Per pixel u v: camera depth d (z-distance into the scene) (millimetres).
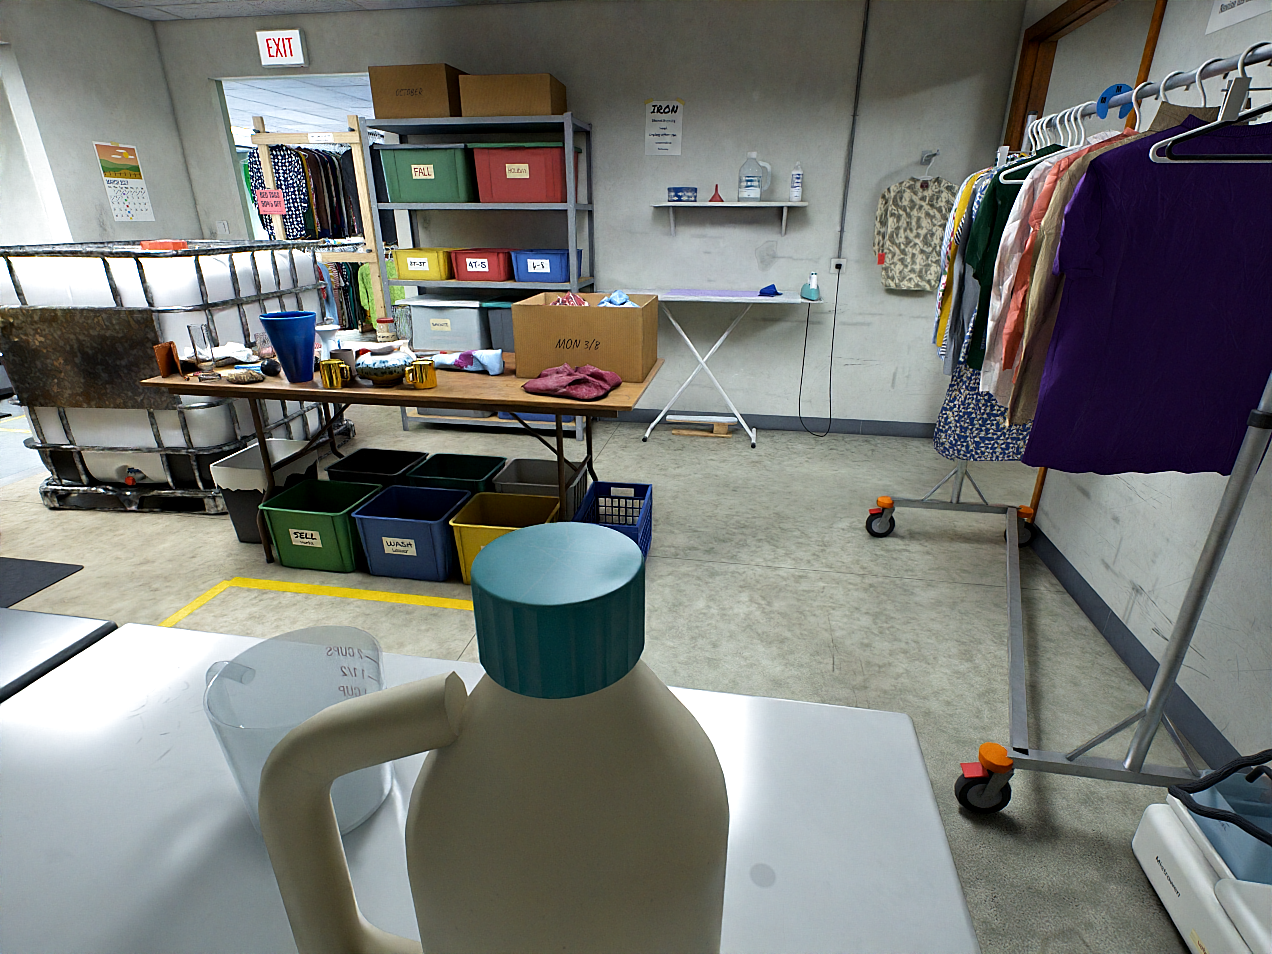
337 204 6799
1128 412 1465
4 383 4910
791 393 4199
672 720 206
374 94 3571
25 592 2418
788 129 3650
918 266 3729
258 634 2189
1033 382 1589
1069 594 2435
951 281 2298
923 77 3454
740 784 421
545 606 166
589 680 176
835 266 3851
